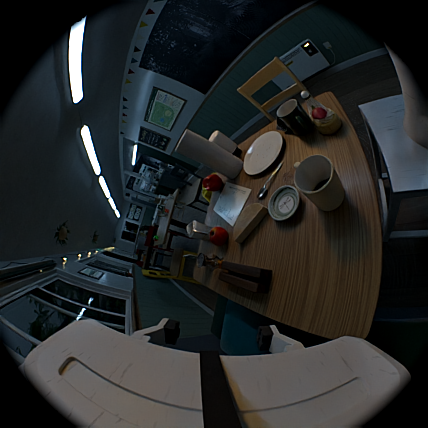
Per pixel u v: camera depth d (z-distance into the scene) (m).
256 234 0.425
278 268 0.326
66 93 0.495
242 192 0.543
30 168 0.526
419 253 0.257
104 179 3.154
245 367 0.051
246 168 0.545
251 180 0.521
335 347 0.050
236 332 0.567
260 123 1.995
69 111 0.723
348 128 0.221
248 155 0.564
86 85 0.691
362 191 0.193
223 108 1.980
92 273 1.524
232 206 0.573
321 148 0.292
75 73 0.378
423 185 0.098
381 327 0.185
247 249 0.438
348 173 0.224
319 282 0.231
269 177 0.423
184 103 1.927
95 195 2.875
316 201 0.233
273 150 0.447
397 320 0.155
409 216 0.349
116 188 4.934
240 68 1.221
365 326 0.121
